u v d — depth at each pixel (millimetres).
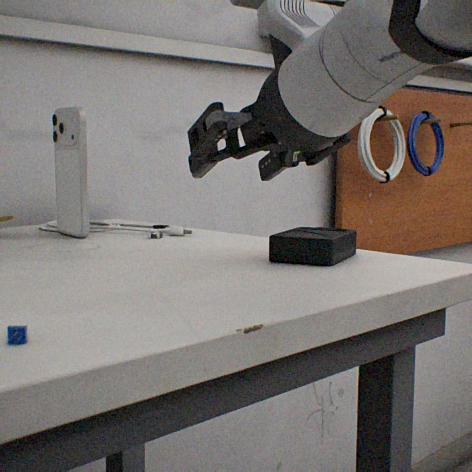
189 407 453
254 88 1287
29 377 344
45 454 381
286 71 549
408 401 705
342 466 1593
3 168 960
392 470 695
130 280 589
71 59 1018
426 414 1842
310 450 1503
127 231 915
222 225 1261
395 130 1493
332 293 546
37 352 385
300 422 1471
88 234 881
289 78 544
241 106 1268
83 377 358
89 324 445
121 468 998
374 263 686
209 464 1292
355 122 550
